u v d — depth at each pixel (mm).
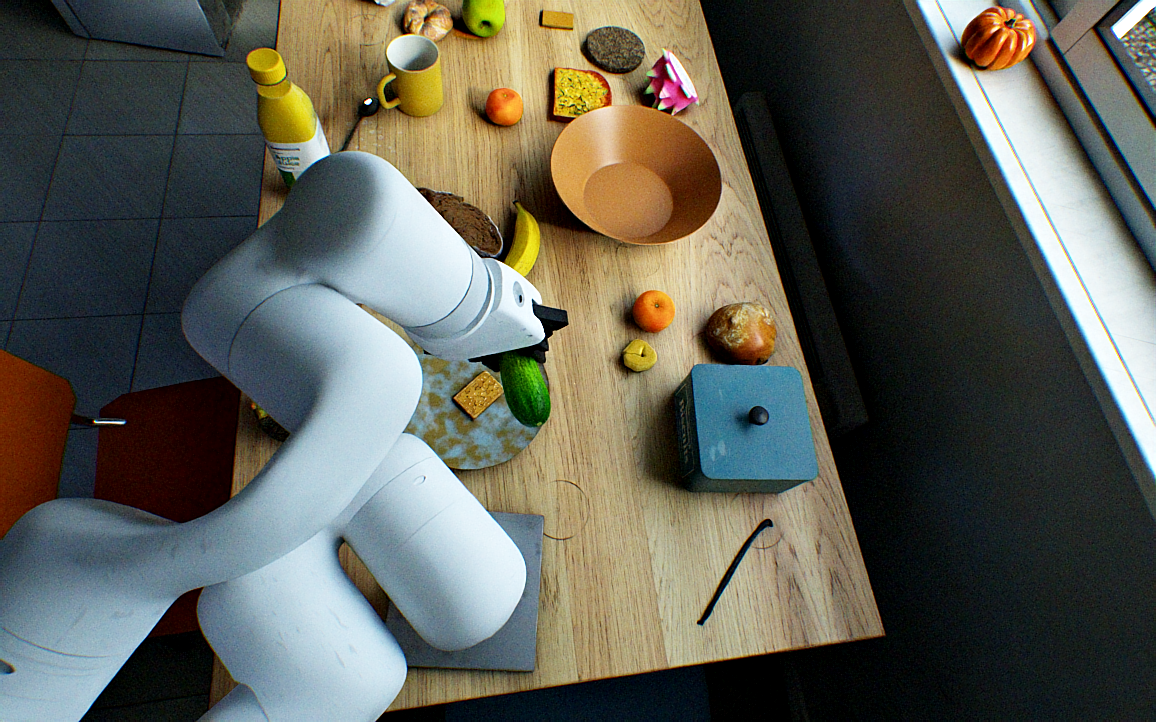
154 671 1269
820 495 829
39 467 889
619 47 1119
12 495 837
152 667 1271
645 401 854
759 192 1245
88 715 1226
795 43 1212
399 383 310
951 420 871
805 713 1324
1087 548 685
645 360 858
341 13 1087
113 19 1841
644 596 748
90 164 1740
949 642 902
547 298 902
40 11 1944
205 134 1831
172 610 936
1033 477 747
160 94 1870
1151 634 624
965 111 775
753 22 1377
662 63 1026
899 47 928
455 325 419
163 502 999
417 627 442
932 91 869
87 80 1857
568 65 1103
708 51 1164
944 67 804
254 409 739
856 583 787
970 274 822
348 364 292
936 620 925
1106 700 674
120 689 1249
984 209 794
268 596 410
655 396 859
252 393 311
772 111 1318
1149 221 692
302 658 398
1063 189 728
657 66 1031
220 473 1027
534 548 744
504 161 996
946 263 863
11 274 1579
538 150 1014
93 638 288
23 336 1518
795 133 1232
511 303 456
